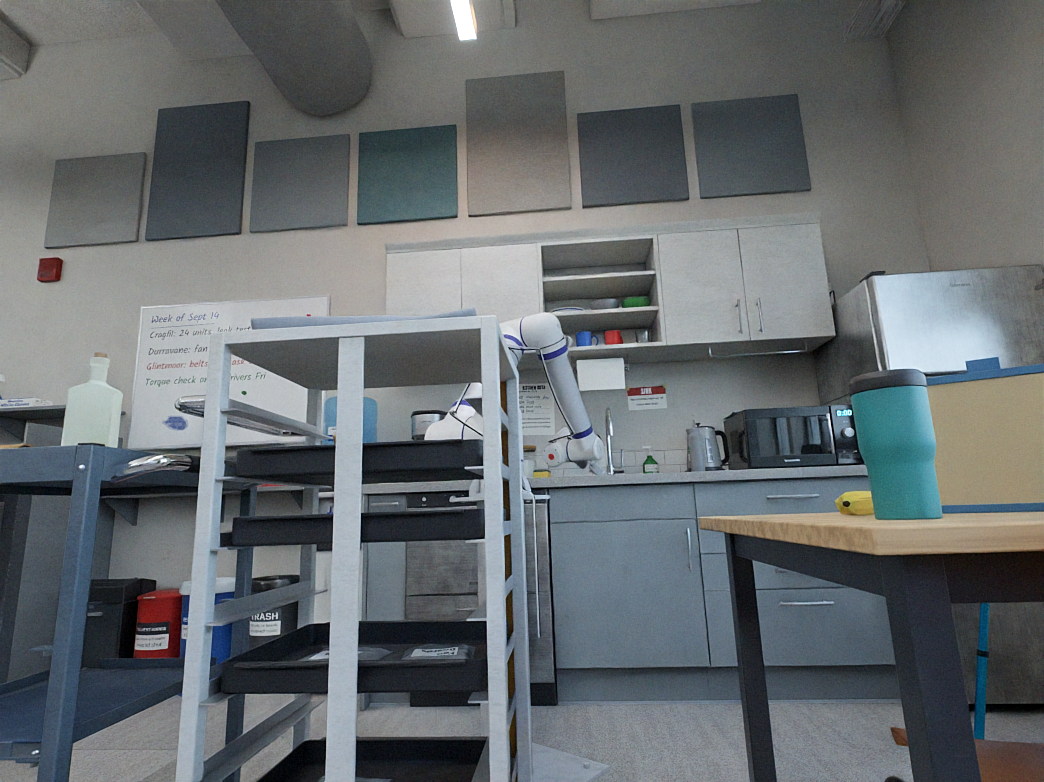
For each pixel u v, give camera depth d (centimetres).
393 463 88.0
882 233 308.4
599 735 196.7
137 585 283.4
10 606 126.4
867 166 316.6
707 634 224.2
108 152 362.9
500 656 77.8
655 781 162.3
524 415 306.0
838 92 326.9
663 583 228.6
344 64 321.7
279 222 339.0
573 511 237.2
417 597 234.1
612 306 286.7
